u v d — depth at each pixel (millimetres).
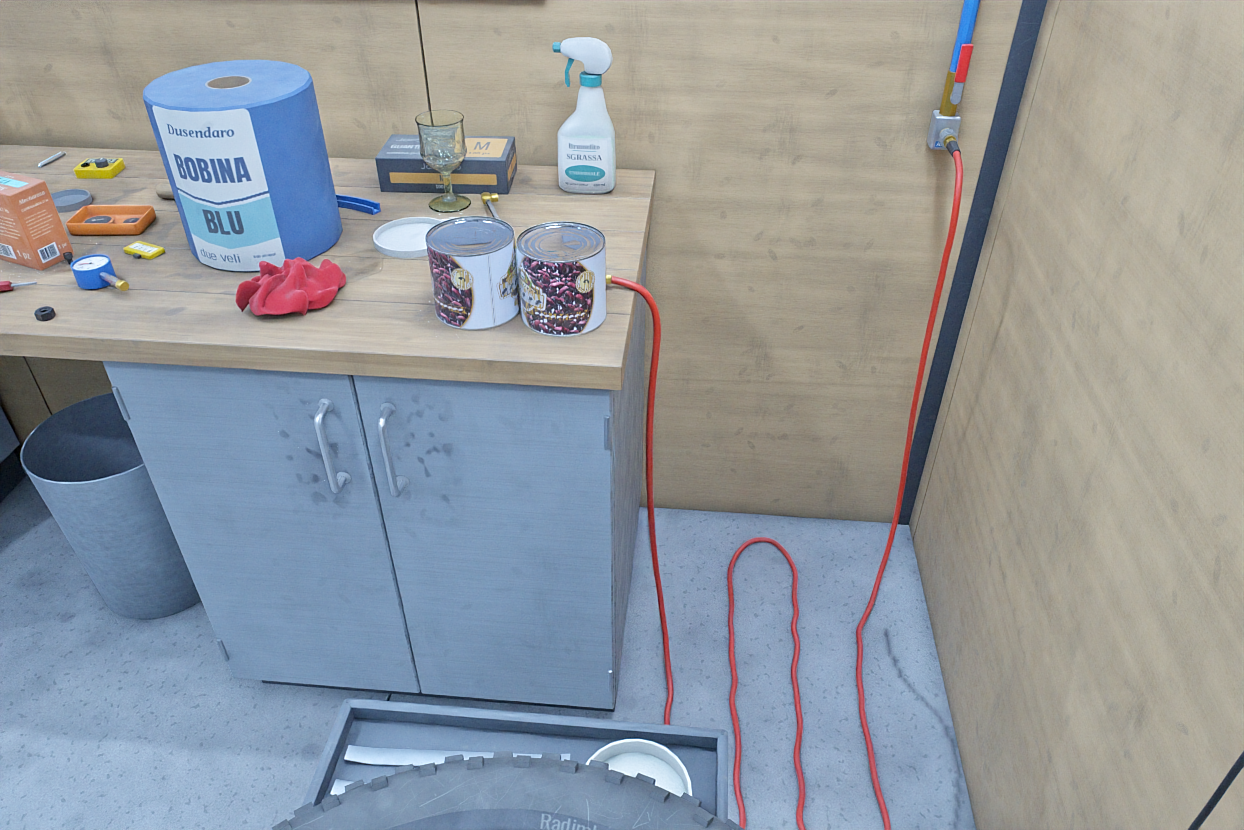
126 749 1757
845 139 1698
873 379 2013
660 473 2236
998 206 1714
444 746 1071
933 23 1564
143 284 1383
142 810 1658
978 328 1791
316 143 1392
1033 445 1468
